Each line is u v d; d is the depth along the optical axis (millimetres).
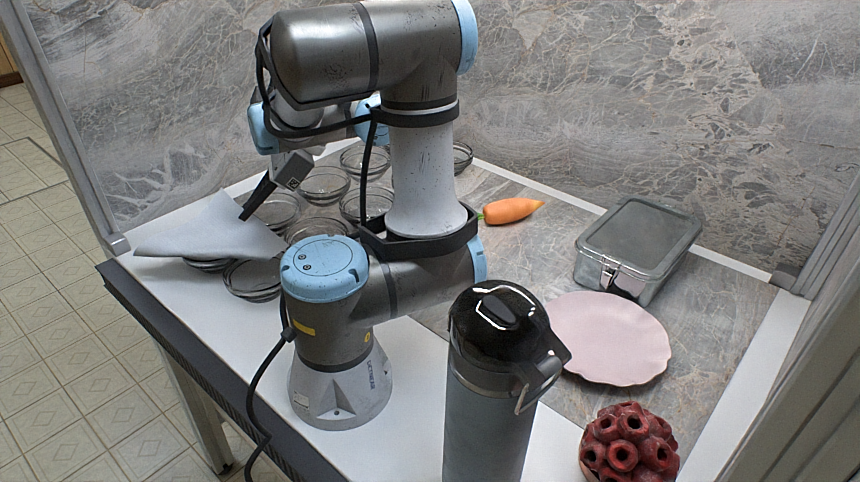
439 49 461
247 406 548
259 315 763
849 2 624
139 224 940
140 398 1497
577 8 842
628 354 689
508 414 421
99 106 813
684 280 814
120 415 1453
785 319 750
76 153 795
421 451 592
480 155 1122
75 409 1469
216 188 1028
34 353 1631
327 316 526
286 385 665
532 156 1033
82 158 798
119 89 825
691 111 797
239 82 971
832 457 184
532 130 1005
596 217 950
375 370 610
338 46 425
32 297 1830
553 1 863
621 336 713
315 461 587
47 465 1338
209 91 935
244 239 800
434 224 540
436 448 595
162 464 1338
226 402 662
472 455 464
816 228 756
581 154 957
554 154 996
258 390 659
